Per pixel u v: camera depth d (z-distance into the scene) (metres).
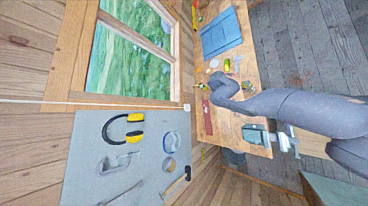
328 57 1.014
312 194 0.819
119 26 0.587
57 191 0.329
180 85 0.967
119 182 0.454
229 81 0.475
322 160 0.967
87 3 0.457
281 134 0.547
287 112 0.246
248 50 0.829
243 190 1.109
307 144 0.585
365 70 0.870
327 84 0.999
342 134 0.183
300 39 1.167
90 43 0.448
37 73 0.330
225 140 0.872
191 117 1.072
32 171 0.298
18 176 0.280
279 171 1.160
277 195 1.047
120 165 0.466
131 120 0.467
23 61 0.308
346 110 0.178
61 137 0.353
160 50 0.841
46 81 0.338
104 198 0.406
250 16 1.582
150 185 0.574
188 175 0.785
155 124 0.655
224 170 1.483
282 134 0.544
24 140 0.297
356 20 0.929
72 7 0.409
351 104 0.181
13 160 0.277
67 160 0.341
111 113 0.462
